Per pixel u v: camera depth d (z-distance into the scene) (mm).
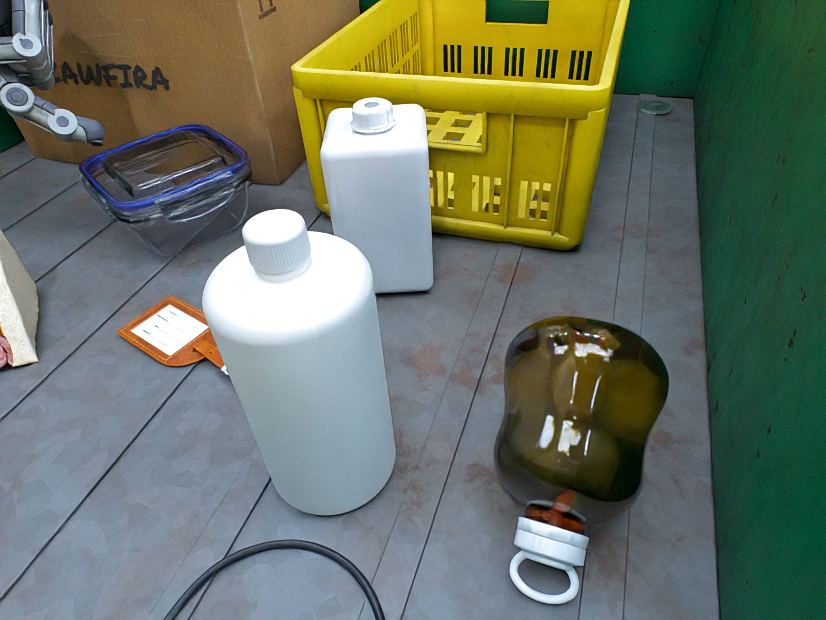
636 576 339
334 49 609
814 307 267
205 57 630
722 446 370
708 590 330
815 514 229
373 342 308
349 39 637
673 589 332
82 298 572
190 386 474
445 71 938
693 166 695
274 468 351
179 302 548
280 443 323
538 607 329
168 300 551
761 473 294
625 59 838
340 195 466
